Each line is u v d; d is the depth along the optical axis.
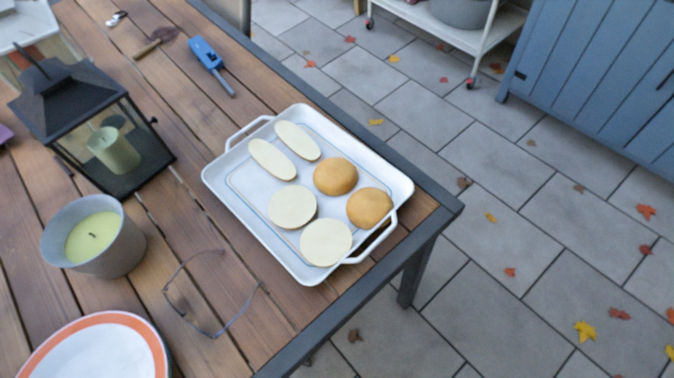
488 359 1.217
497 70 1.968
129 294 0.664
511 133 1.731
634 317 1.256
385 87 1.961
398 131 1.793
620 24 1.223
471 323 1.282
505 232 1.460
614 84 1.351
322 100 0.902
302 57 2.163
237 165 0.805
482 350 1.233
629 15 1.189
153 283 0.673
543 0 1.382
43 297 0.673
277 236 0.703
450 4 1.785
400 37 2.185
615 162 1.603
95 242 0.642
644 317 1.254
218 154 0.831
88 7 1.221
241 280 0.664
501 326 1.270
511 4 1.898
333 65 2.089
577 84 1.458
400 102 1.892
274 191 0.760
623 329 1.238
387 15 2.317
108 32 1.131
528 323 1.269
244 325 0.620
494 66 1.987
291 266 0.662
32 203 0.799
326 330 0.606
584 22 1.303
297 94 0.920
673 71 1.156
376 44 2.166
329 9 2.398
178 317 0.635
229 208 0.716
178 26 1.124
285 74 0.965
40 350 0.591
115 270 0.653
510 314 1.289
